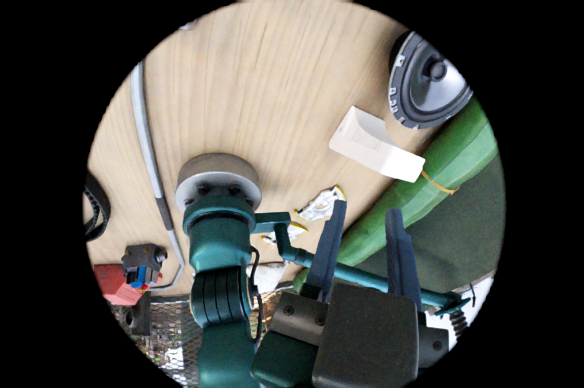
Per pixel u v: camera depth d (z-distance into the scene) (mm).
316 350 69
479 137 270
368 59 225
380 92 269
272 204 444
